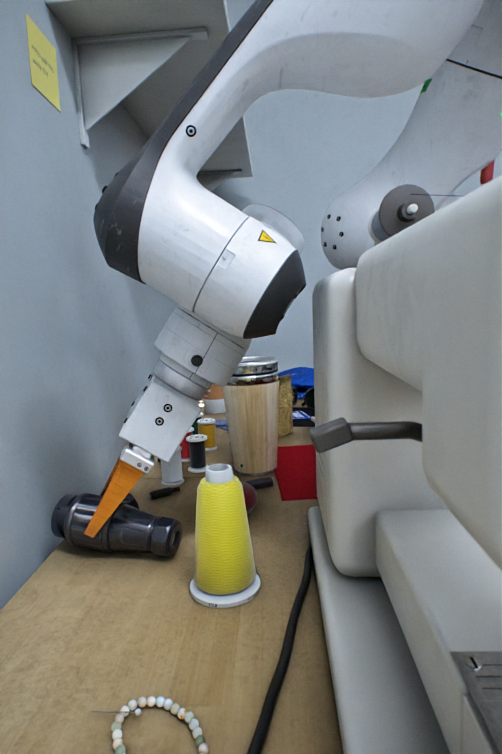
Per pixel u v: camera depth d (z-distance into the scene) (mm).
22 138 536
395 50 342
